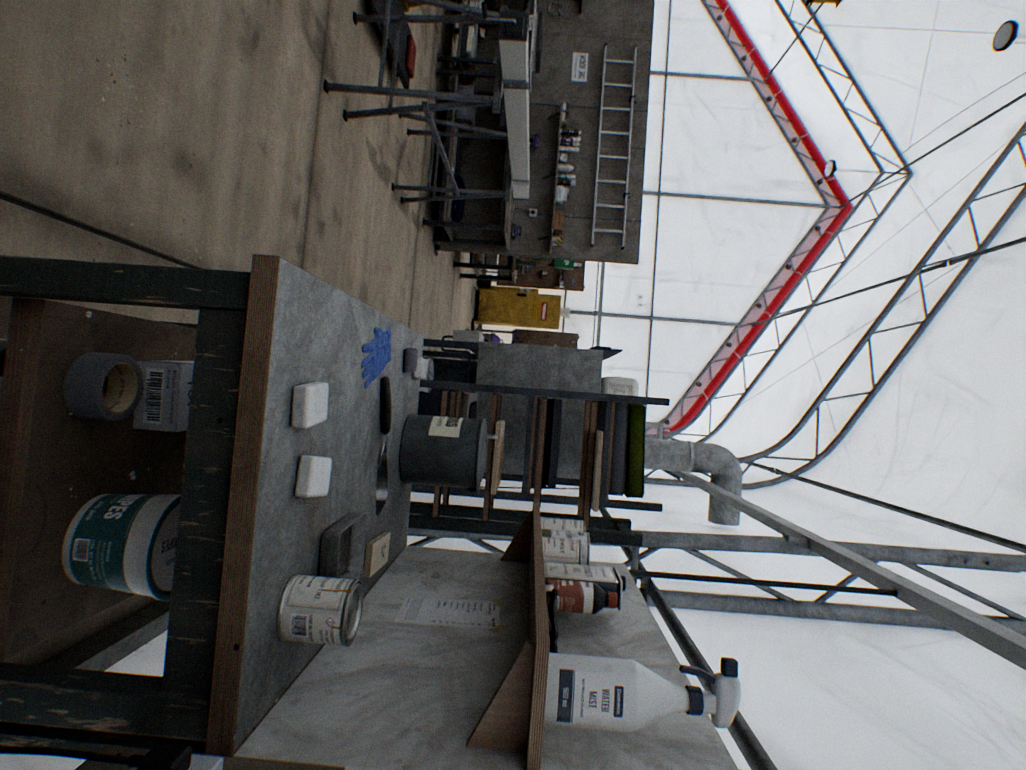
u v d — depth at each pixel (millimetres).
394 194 4623
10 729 748
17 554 792
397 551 1573
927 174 9408
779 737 1511
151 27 1703
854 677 1890
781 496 5643
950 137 8986
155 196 1780
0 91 1252
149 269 754
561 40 6609
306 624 801
